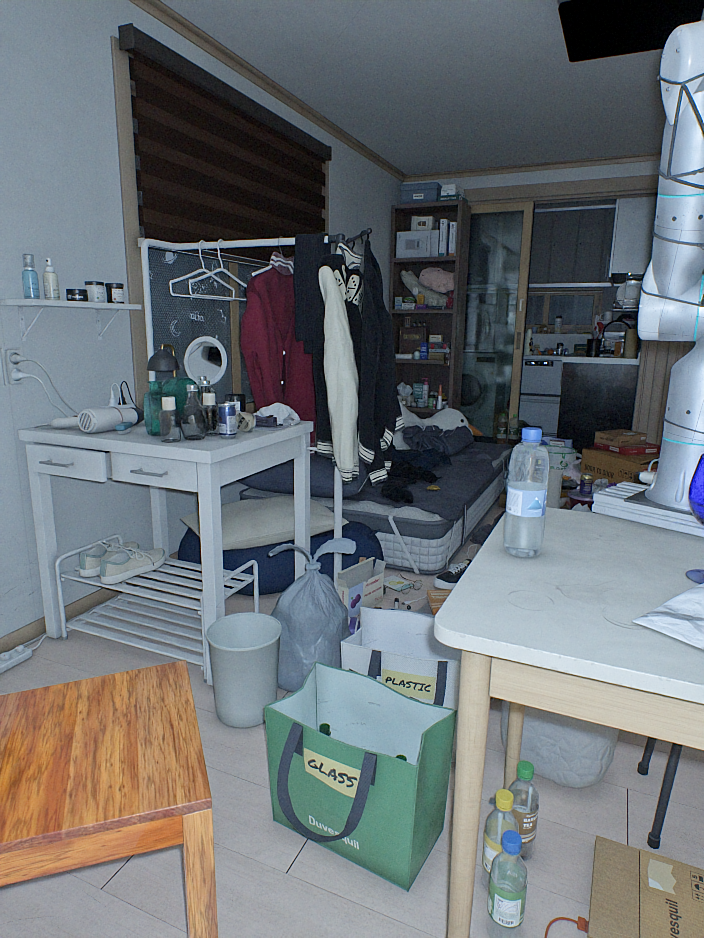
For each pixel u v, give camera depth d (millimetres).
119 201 2287
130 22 2246
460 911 881
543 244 6240
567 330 6341
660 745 1626
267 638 1788
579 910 1161
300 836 1320
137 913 1143
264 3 2322
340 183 3935
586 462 4142
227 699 1652
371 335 2030
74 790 911
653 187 4251
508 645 726
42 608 2160
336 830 1248
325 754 1216
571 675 749
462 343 4971
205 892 931
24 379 1993
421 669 1510
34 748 999
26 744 1009
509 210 4684
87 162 2138
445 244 4654
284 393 2407
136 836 878
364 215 4329
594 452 4064
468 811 839
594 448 4153
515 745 1354
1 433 1946
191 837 901
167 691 1160
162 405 1769
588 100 3256
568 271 6195
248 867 1243
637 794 1453
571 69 2872
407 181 4933
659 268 1082
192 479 1723
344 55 2757
